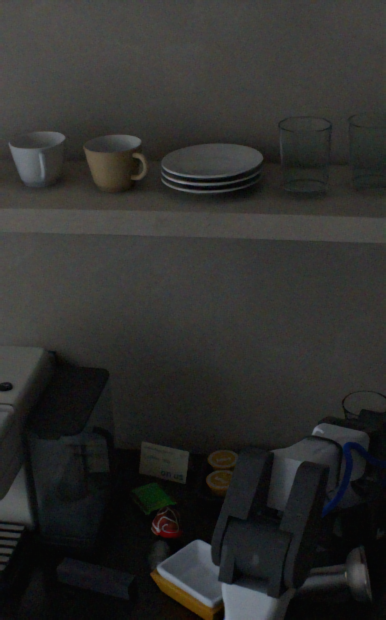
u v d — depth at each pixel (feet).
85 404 4.901
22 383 4.893
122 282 5.388
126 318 5.484
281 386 5.510
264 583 3.358
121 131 5.002
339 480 3.735
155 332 5.492
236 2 4.611
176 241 5.225
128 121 4.972
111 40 4.797
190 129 4.937
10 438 4.669
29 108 5.028
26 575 4.883
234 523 3.336
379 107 4.722
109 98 4.934
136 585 4.767
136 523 5.218
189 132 4.945
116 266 5.351
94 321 5.528
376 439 3.977
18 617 4.621
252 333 5.392
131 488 5.485
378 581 4.739
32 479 4.982
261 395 5.558
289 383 5.493
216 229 4.429
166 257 5.277
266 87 4.775
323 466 3.333
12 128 5.093
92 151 4.558
